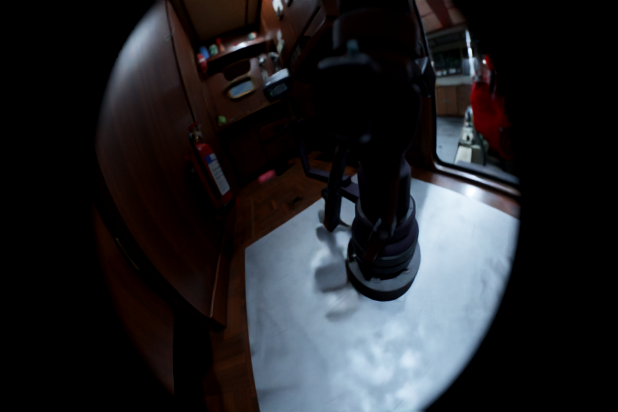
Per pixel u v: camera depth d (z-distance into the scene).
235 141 1.263
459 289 0.118
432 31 0.825
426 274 0.182
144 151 0.193
